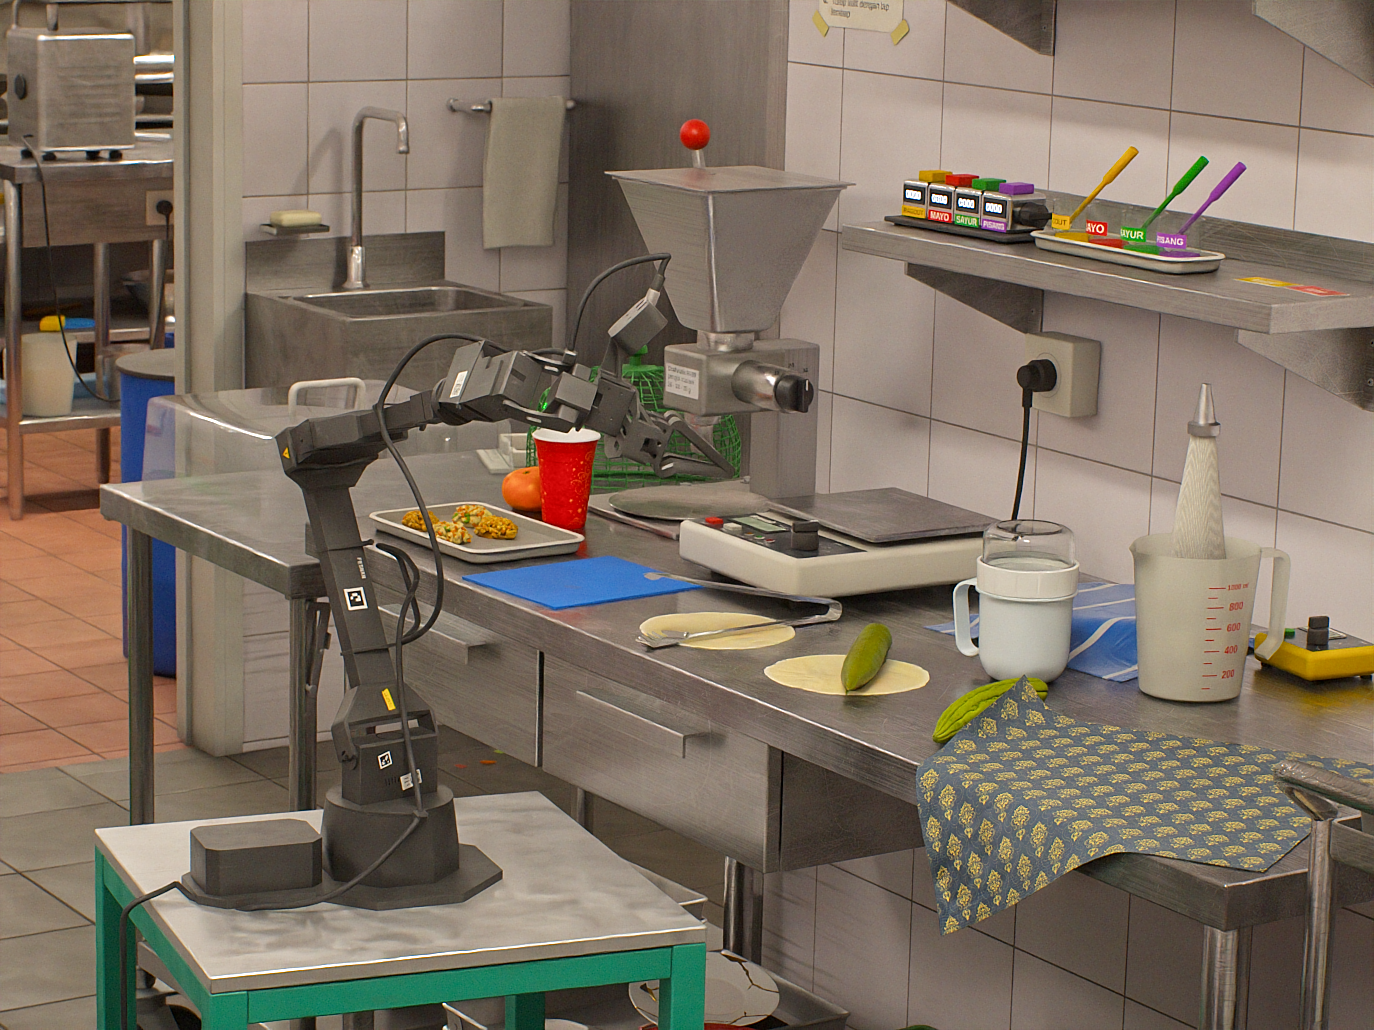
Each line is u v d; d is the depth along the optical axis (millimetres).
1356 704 3330
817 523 3689
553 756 3659
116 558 7904
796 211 4047
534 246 6356
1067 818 2922
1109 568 3865
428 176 6320
